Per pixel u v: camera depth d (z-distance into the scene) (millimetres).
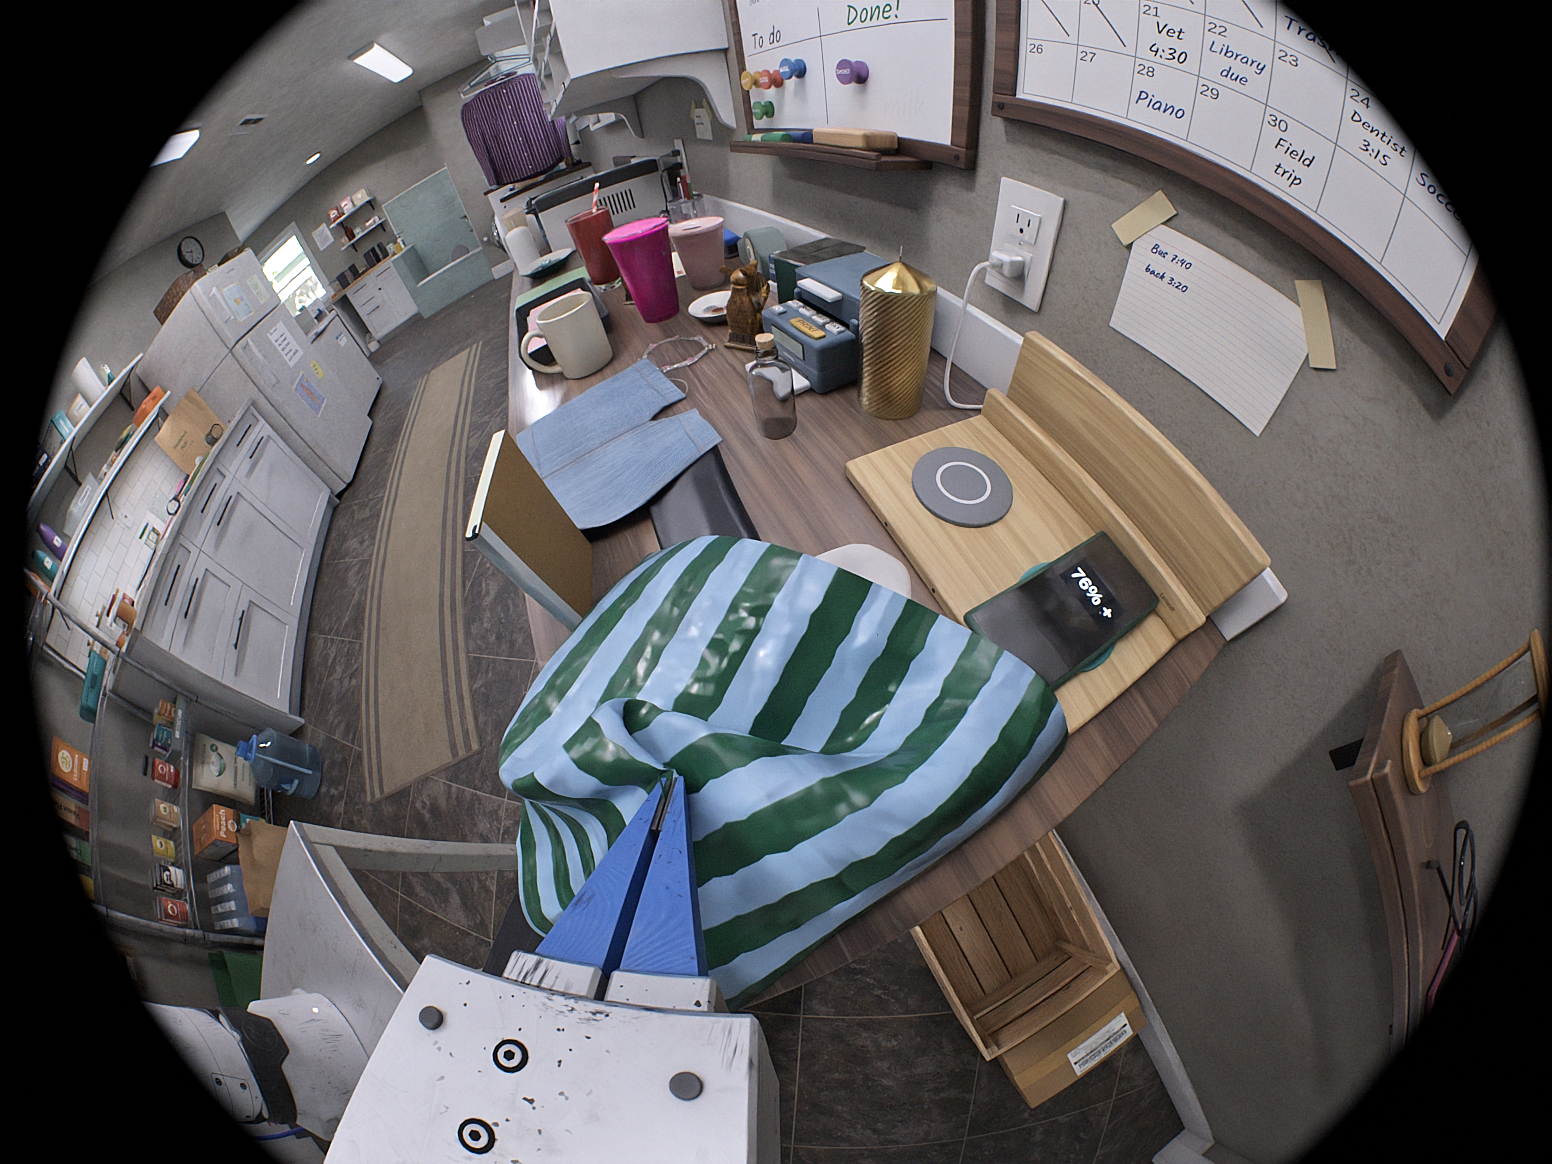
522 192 1694
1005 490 323
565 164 1856
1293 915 184
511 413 491
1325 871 155
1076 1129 379
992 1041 463
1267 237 102
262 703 882
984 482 329
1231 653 269
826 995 703
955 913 760
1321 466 143
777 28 267
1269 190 75
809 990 712
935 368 445
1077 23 81
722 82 427
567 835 212
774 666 213
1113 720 250
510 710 1083
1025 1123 435
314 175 1334
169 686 461
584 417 453
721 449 403
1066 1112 424
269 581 1091
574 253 873
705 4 272
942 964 705
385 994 167
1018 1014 525
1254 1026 186
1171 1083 344
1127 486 280
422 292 3018
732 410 431
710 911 159
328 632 1297
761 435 407
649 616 231
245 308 774
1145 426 243
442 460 1715
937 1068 575
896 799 164
